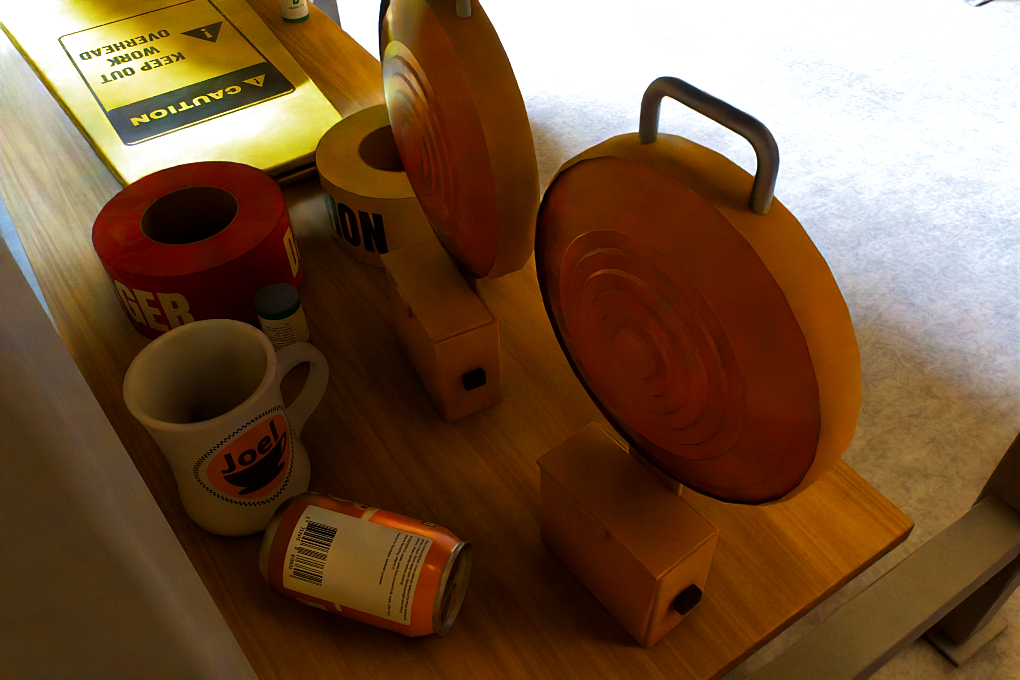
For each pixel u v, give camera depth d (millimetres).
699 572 486
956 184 1147
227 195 713
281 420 542
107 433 125
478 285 596
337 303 725
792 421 348
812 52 1400
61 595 92
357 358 681
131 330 709
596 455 500
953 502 808
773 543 558
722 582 540
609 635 518
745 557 552
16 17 1049
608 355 415
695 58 1396
